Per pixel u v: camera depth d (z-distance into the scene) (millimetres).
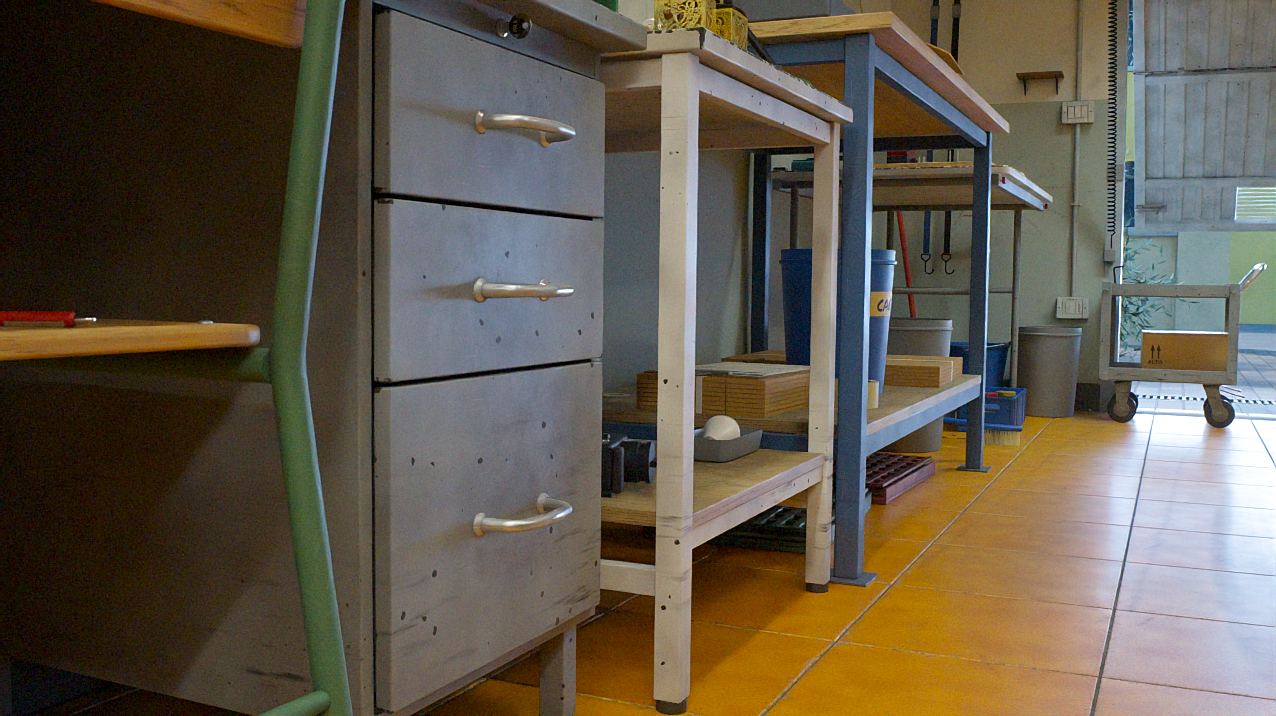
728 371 2063
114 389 1000
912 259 4764
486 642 1035
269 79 909
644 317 2680
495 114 990
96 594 1024
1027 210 4561
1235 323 3897
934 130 2976
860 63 1831
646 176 2662
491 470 1033
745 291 3288
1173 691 1373
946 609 1726
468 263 988
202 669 973
